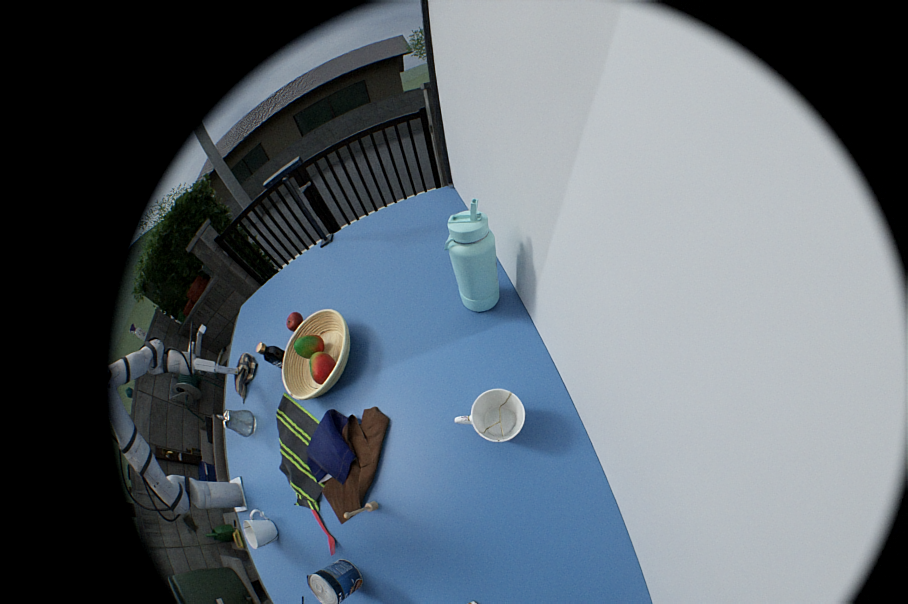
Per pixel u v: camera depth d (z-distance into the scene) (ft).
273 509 1.195
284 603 0.809
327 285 1.902
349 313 1.782
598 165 0.458
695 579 0.583
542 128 0.526
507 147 0.809
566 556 1.261
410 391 1.581
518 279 1.661
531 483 1.418
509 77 0.395
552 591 1.173
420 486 1.391
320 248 2.124
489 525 1.329
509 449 1.481
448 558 1.243
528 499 1.386
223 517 2.047
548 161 0.635
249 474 1.257
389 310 1.783
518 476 1.430
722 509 0.459
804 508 0.166
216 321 2.722
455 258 1.230
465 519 1.336
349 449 1.351
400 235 2.089
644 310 0.615
